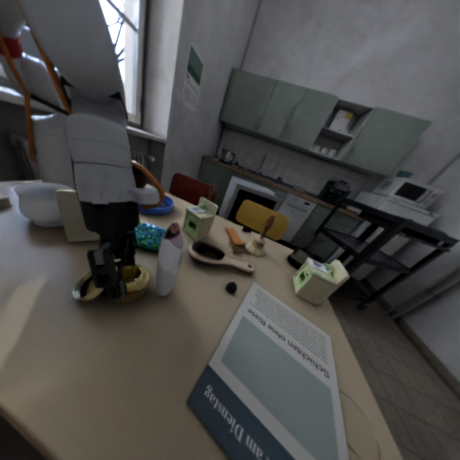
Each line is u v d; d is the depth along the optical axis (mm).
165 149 1447
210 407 181
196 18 1127
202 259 376
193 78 1375
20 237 297
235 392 200
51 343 186
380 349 1255
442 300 1395
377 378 1027
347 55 1774
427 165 1902
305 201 2030
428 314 1442
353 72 1810
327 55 1827
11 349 171
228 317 295
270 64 2031
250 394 203
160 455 145
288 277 481
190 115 1572
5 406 141
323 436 190
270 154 2435
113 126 179
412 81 1687
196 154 2062
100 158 176
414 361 1260
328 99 1746
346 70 1823
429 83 1653
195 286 333
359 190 2239
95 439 141
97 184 181
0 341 174
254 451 163
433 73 1618
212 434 164
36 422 139
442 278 1424
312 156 2258
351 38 1714
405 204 1655
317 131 1891
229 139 2553
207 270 389
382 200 1762
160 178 1587
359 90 1851
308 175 2370
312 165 2301
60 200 275
